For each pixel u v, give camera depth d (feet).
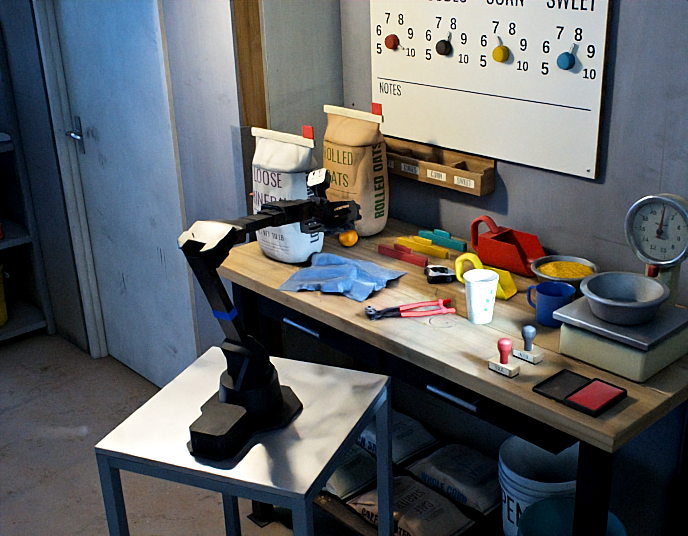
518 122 7.443
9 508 9.467
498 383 5.775
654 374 5.794
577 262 7.271
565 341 6.051
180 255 10.285
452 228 8.456
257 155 7.710
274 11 8.209
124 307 11.849
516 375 5.863
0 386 11.968
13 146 12.259
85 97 10.924
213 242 5.365
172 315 10.874
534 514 6.911
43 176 12.091
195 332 10.156
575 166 7.148
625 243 7.079
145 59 9.604
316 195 6.629
